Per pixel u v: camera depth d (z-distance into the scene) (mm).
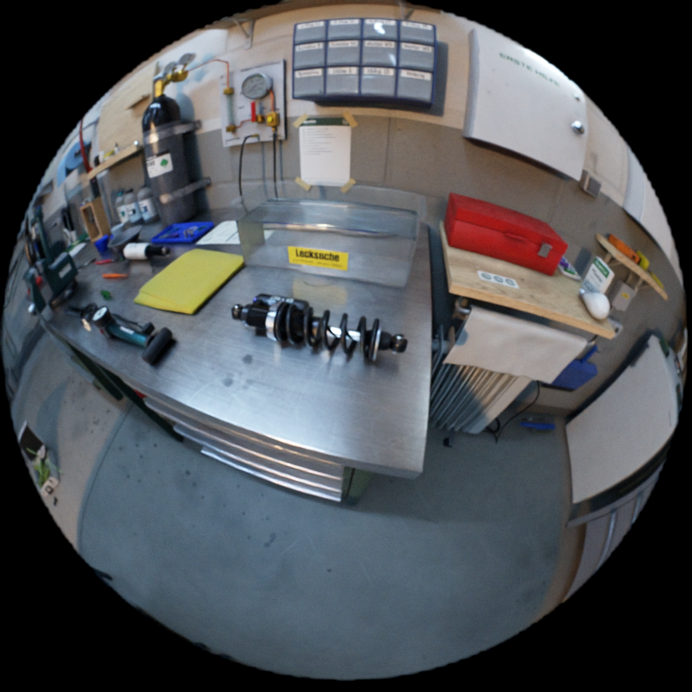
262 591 636
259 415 276
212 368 318
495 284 444
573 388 940
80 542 414
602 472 652
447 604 582
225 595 587
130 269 515
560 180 445
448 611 553
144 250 516
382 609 600
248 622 504
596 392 952
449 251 523
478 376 763
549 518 777
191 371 312
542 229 463
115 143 498
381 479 1016
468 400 898
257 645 401
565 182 440
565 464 965
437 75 362
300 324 324
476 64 252
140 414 1135
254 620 519
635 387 593
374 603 623
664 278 377
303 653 402
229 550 747
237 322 379
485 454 1073
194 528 786
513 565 654
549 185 472
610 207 403
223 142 587
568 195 462
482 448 1096
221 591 598
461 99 396
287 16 232
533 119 293
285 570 719
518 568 634
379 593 657
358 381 313
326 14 233
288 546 796
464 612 530
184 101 473
